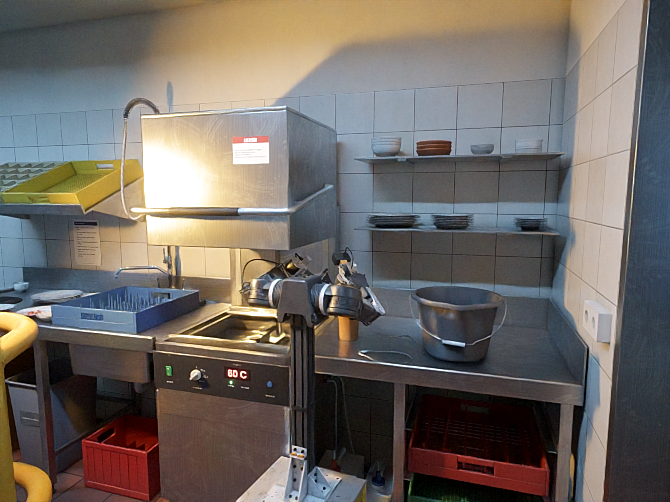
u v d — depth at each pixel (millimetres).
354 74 2281
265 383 1793
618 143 1227
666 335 1107
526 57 2043
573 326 1663
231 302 2542
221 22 2462
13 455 2646
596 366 1352
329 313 1433
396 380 1633
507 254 2166
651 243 1093
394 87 2230
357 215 2363
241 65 2457
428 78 2178
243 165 1713
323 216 2084
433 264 2276
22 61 2898
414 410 1831
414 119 2220
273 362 1775
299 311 1459
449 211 2222
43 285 3044
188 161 1782
